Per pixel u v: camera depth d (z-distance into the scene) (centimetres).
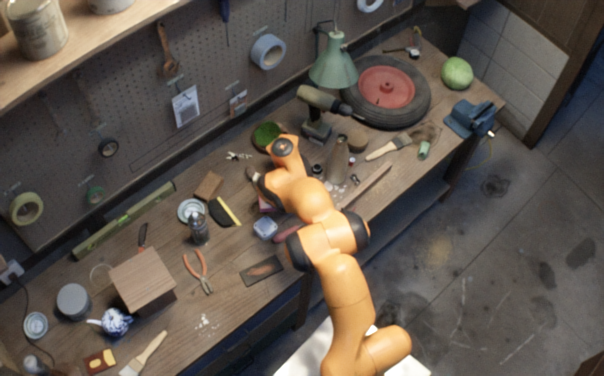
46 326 166.2
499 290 266.9
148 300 155.9
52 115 124.4
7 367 148.6
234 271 180.7
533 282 269.0
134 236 186.1
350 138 202.3
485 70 304.2
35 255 169.2
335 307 128.1
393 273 271.2
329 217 135.1
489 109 202.3
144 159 171.9
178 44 144.6
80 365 162.6
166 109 161.7
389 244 279.1
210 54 157.4
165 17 133.4
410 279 269.7
